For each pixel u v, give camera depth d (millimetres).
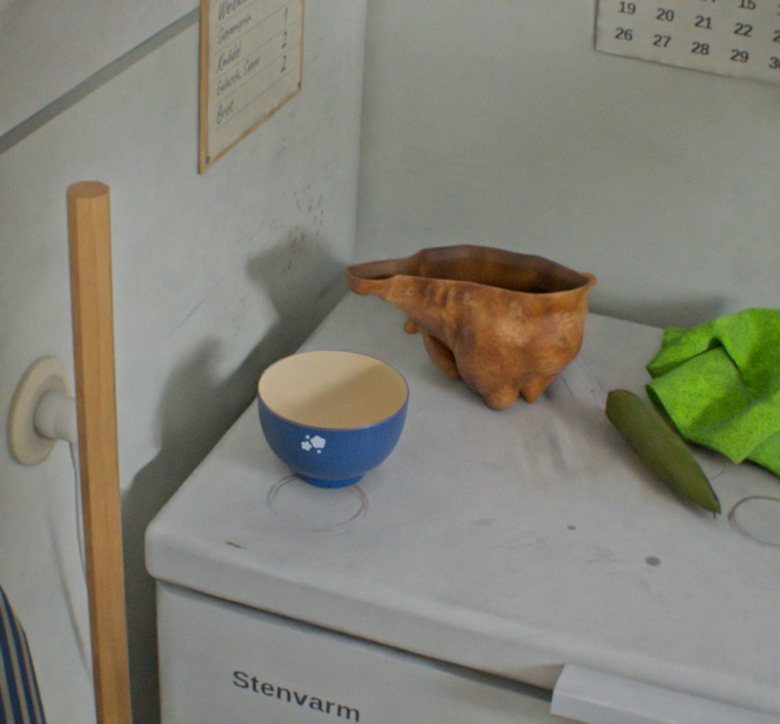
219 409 1613
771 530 1393
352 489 1414
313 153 1698
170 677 1432
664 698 1234
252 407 1518
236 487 1407
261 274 1638
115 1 1225
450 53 1738
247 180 1549
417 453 1466
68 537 1356
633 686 1244
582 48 1684
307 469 1376
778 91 1632
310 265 1767
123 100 1273
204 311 1523
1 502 1232
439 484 1427
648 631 1271
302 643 1356
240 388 1654
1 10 1077
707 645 1260
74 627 1404
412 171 1821
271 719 1412
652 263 1772
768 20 1597
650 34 1647
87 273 928
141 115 1309
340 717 1381
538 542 1363
